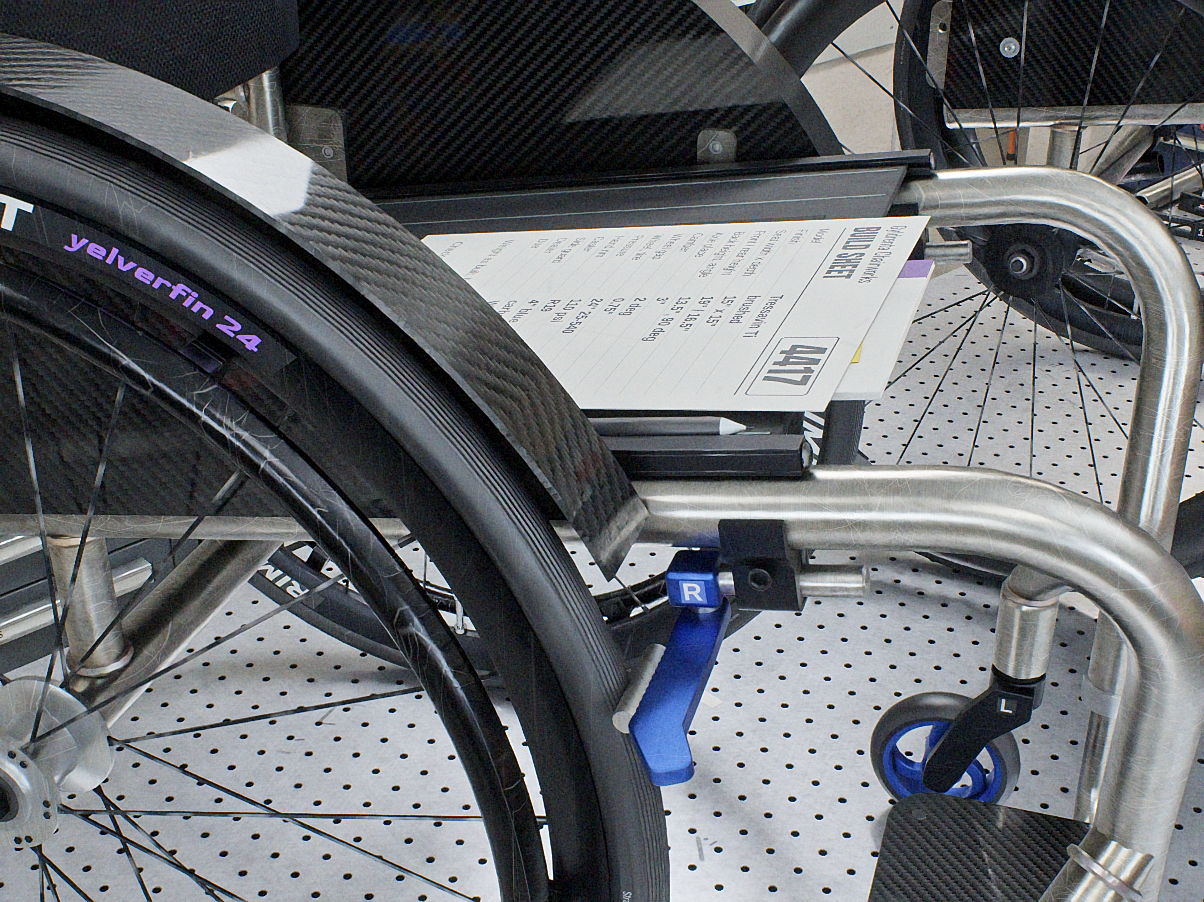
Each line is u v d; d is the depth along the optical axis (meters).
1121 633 0.568
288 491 0.528
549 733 0.583
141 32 0.763
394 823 1.088
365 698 0.626
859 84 3.693
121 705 0.734
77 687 0.719
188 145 0.529
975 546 0.548
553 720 0.579
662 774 0.524
